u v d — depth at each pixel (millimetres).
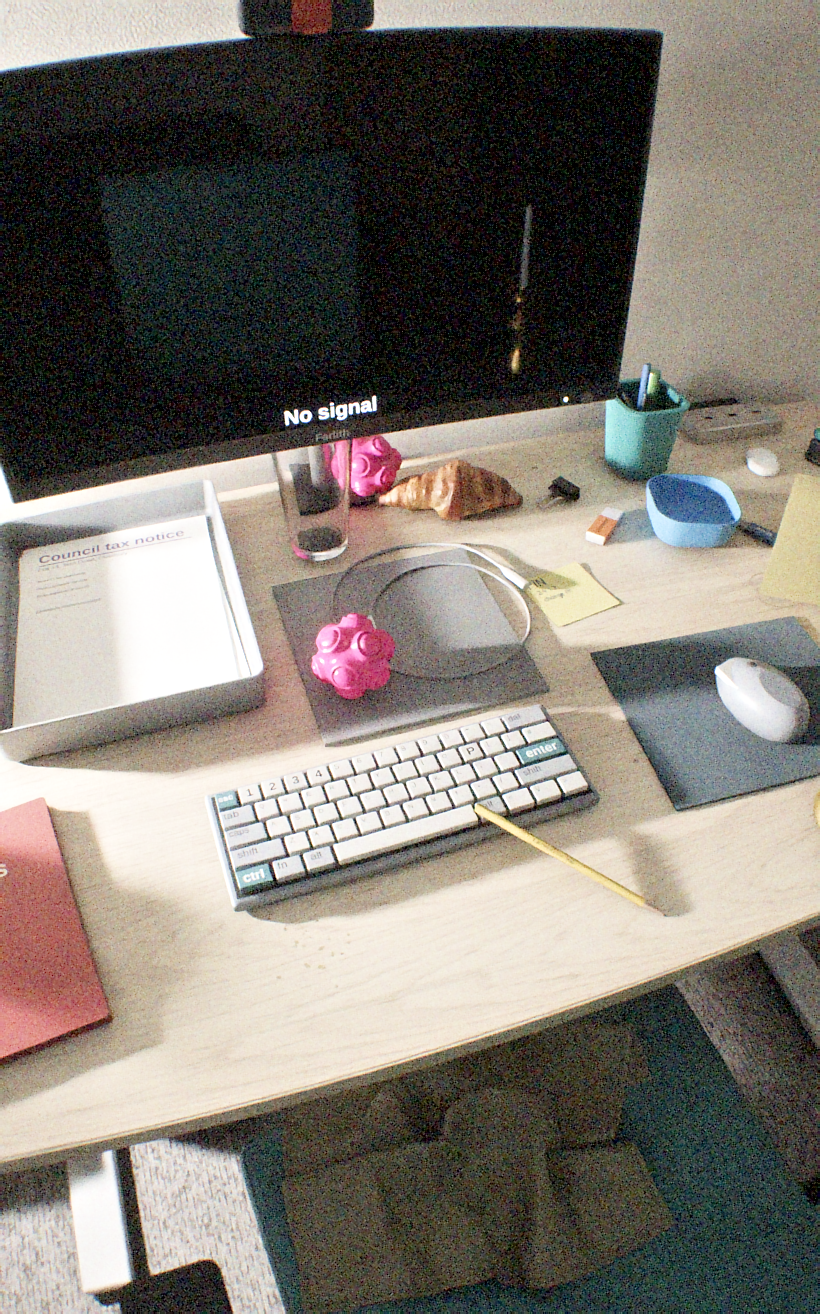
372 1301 628
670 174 933
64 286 572
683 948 603
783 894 631
